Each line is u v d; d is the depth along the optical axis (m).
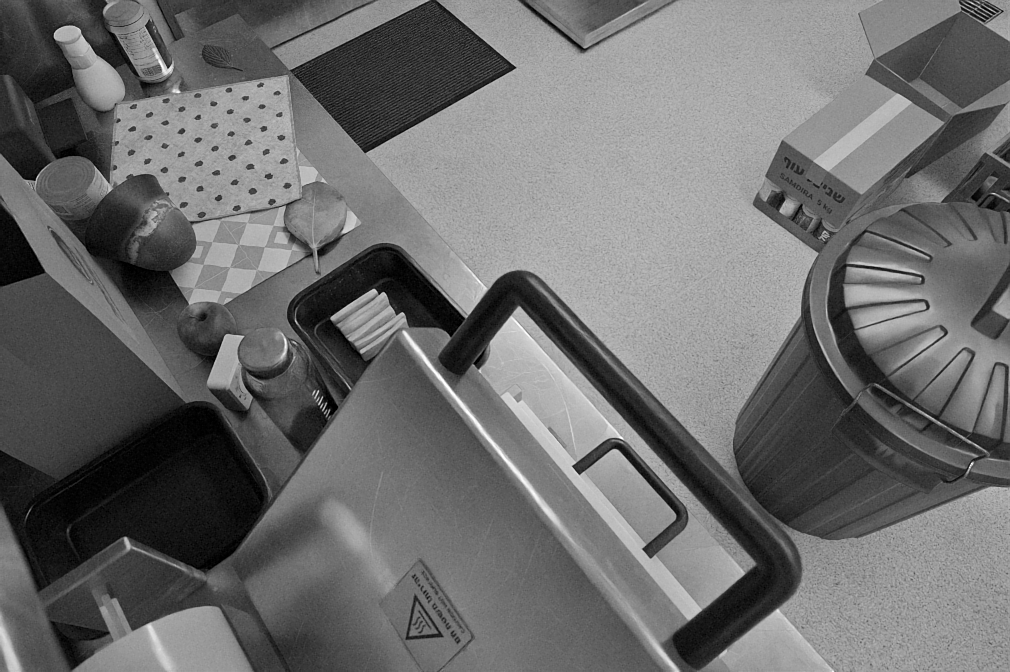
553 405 0.825
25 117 0.942
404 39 2.491
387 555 0.455
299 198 0.971
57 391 0.673
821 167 1.834
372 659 0.462
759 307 1.934
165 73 1.093
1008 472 1.024
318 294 0.856
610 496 0.770
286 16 2.421
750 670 0.684
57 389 0.671
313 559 0.493
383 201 0.980
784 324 1.906
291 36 2.489
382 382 0.458
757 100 2.332
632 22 2.535
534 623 0.395
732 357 1.858
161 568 0.501
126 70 1.120
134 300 0.903
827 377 1.126
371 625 0.463
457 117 2.308
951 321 1.055
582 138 2.255
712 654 0.358
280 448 0.802
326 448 0.486
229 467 0.781
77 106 1.080
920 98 1.985
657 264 2.009
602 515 0.627
